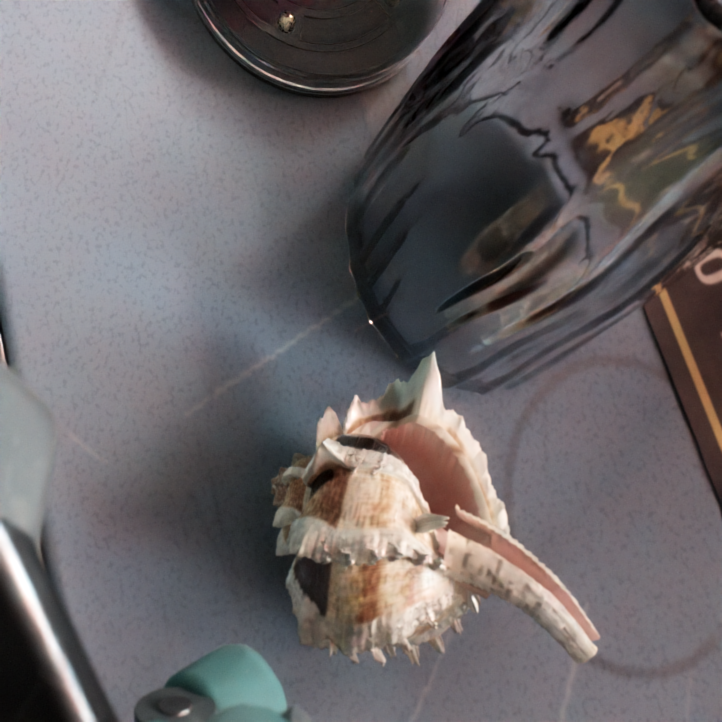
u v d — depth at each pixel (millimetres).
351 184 392
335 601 315
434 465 345
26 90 396
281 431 368
